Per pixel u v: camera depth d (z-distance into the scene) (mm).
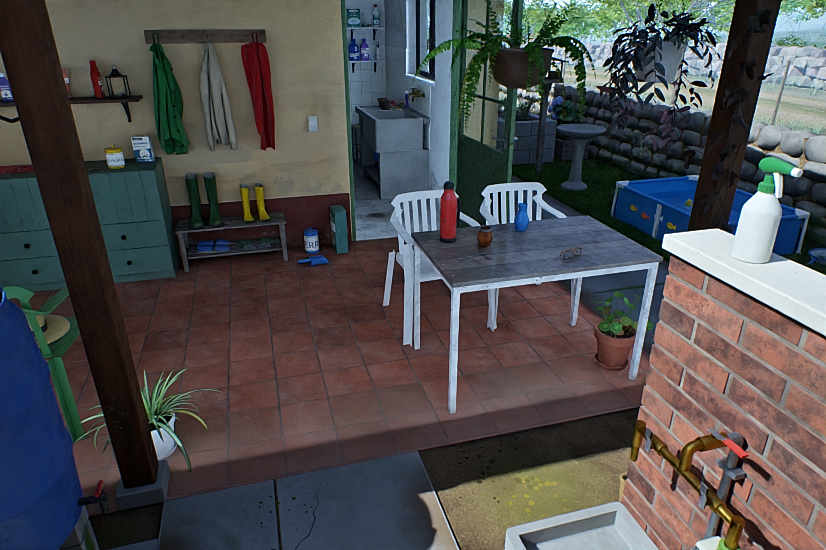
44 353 2626
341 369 3263
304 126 4627
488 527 2265
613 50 2282
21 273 4067
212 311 3908
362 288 4241
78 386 3113
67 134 1762
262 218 4577
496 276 2641
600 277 4420
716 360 1381
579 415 2886
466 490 2442
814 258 4606
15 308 1602
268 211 4813
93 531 2248
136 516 2315
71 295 1956
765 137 5335
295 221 4913
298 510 2328
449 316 3843
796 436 1186
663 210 5028
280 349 3460
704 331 1405
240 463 2574
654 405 1625
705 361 1411
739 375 1315
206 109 4225
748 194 5256
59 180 1803
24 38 1632
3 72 3929
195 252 4572
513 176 7235
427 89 6066
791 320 1166
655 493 1675
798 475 1193
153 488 2331
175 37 4110
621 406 2951
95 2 3913
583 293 4160
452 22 4859
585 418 2875
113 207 4059
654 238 5182
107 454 2628
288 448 2664
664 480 1624
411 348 3470
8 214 3892
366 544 2178
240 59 4302
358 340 3557
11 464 1514
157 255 4280
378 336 3601
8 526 1541
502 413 2899
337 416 2878
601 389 3086
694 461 1491
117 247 4177
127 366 2132
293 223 4915
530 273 2672
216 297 4105
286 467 2555
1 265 4009
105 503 1831
